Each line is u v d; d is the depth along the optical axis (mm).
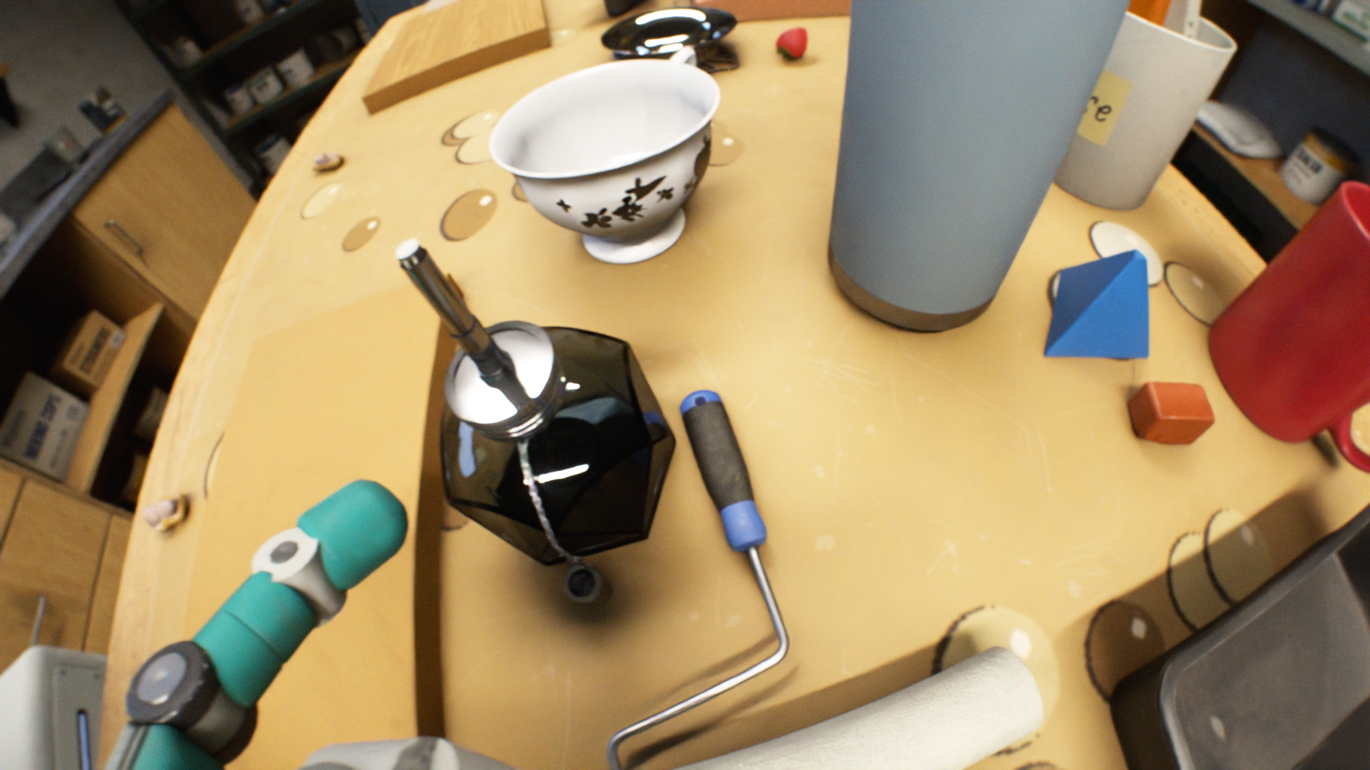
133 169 846
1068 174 236
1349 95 661
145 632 158
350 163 339
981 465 172
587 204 180
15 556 482
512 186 281
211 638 59
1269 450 158
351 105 416
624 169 166
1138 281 161
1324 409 132
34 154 786
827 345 203
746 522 156
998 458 173
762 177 261
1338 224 106
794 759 113
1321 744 97
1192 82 157
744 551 166
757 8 382
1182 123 179
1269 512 145
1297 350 133
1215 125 891
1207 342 188
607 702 144
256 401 198
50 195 699
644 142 236
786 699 141
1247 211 1104
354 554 89
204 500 192
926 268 163
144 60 1178
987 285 171
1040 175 126
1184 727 115
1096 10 79
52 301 792
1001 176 124
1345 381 118
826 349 202
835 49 346
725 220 245
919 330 203
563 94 210
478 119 338
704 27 335
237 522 166
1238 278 207
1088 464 167
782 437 185
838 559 161
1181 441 161
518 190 278
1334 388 123
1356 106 655
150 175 909
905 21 100
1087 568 149
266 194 348
